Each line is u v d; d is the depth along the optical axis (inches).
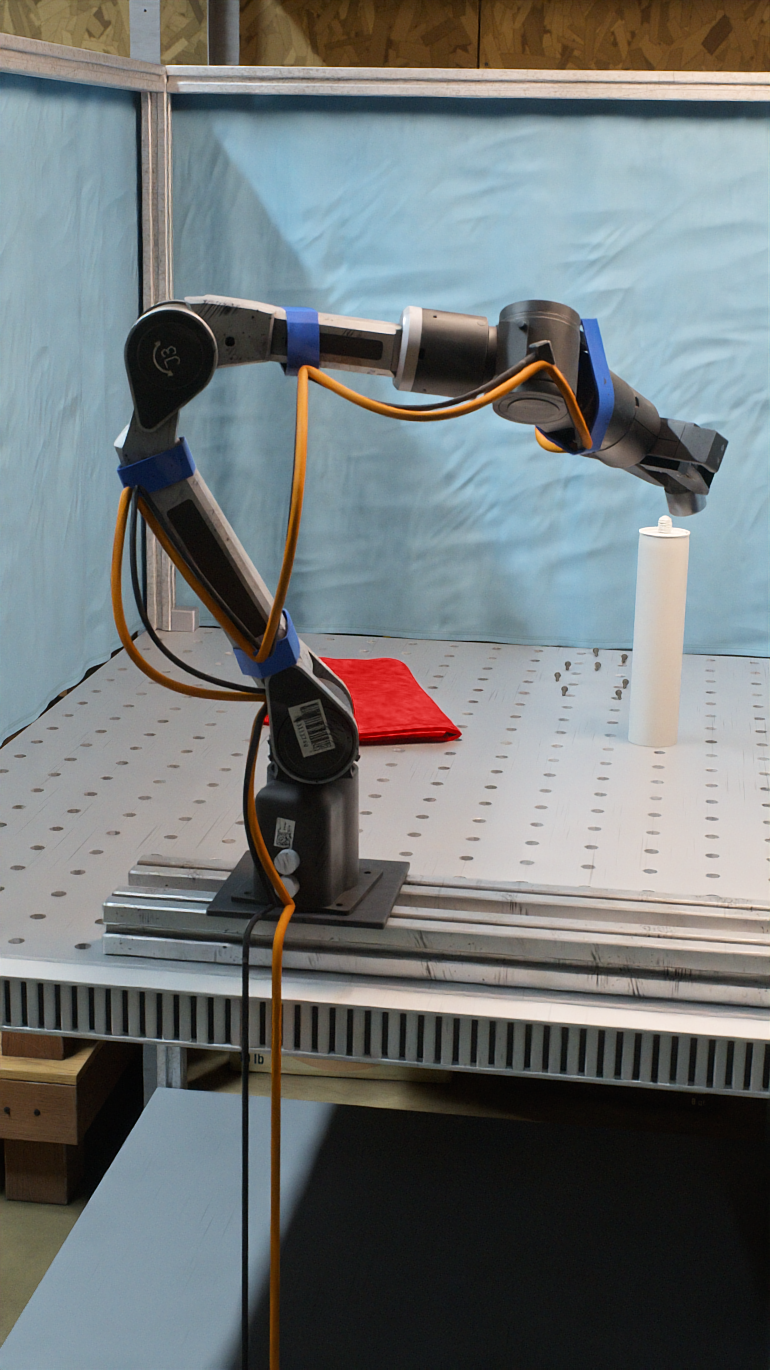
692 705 84.60
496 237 90.47
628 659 92.36
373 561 95.30
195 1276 84.67
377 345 52.78
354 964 55.61
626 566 93.44
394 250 91.26
